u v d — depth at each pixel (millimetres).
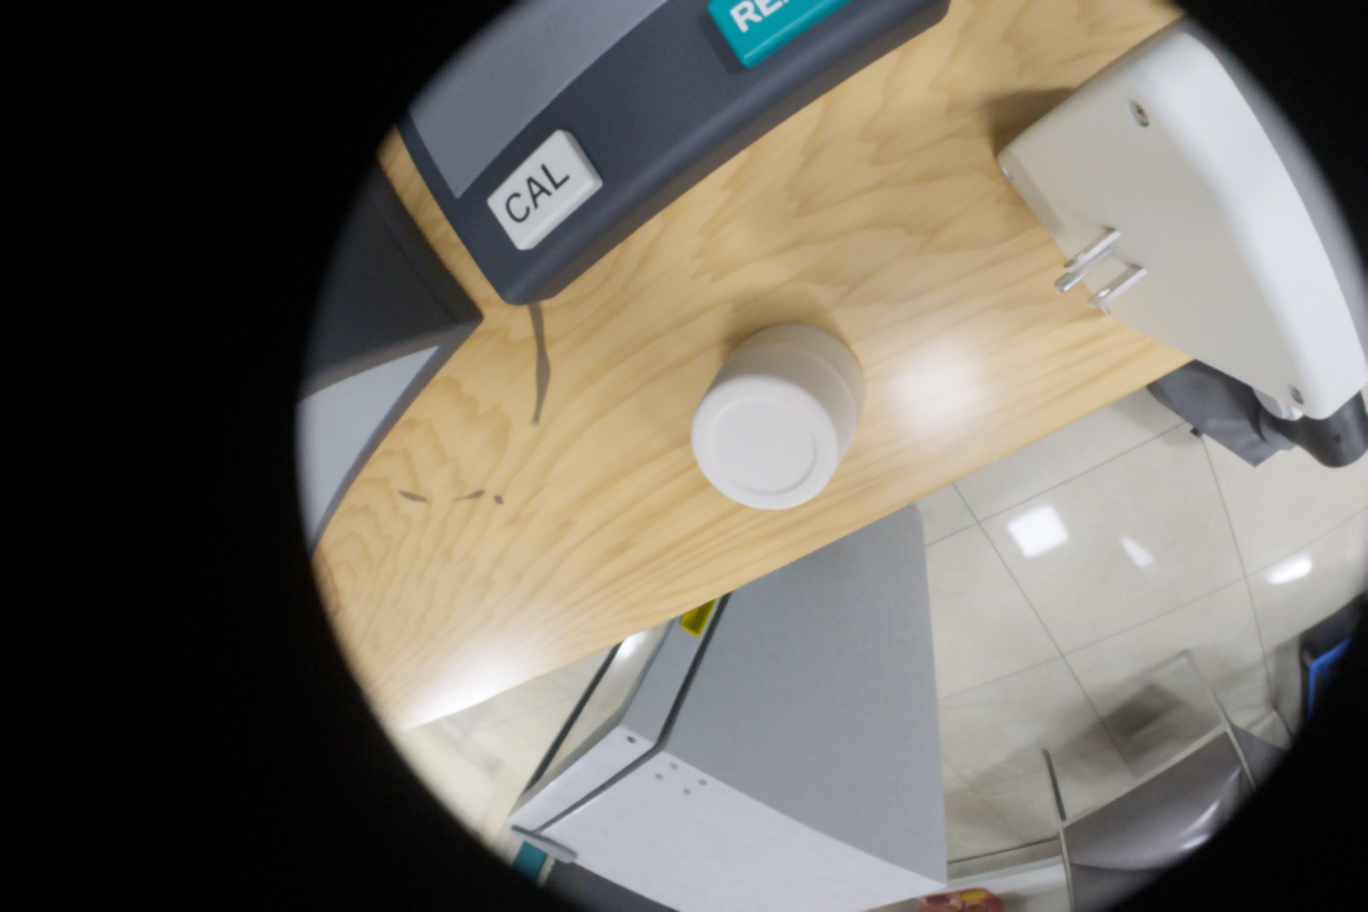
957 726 1635
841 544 909
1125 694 1501
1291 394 90
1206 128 65
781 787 481
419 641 340
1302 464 1112
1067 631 1406
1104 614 1366
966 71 161
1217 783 1052
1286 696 1466
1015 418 213
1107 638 1404
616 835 538
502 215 151
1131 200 98
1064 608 1370
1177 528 1225
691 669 535
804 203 186
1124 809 1236
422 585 309
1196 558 1258
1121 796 1280
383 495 277
